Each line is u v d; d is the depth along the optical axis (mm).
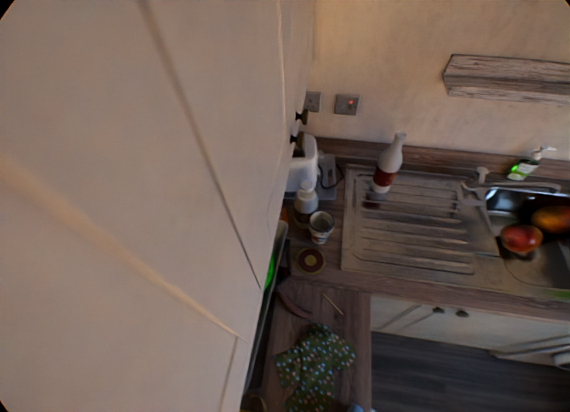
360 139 1125
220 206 210
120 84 96
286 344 790
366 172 1140
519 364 1506
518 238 998
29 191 73
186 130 145
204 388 234
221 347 270
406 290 866
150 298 137
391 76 879
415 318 1119
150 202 122
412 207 1047
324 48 839
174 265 150
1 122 61
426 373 1498
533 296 838
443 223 1005
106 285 106
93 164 89
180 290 161
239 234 276
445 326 1178
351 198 1069
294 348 782
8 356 72
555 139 971
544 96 739
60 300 87
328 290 874
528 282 1011
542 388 1436
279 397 719
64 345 90
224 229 226
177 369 177
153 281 138
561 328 945
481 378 1476
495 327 1065
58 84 74
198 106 156
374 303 1028
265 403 713
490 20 706
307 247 960
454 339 1374
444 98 912
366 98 961
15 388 74
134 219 112
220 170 202
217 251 215
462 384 1464
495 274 880
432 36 762
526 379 1464
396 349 1569
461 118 965
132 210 110
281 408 706
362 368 750
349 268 910
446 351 1555
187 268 166
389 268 906
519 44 741
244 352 365
